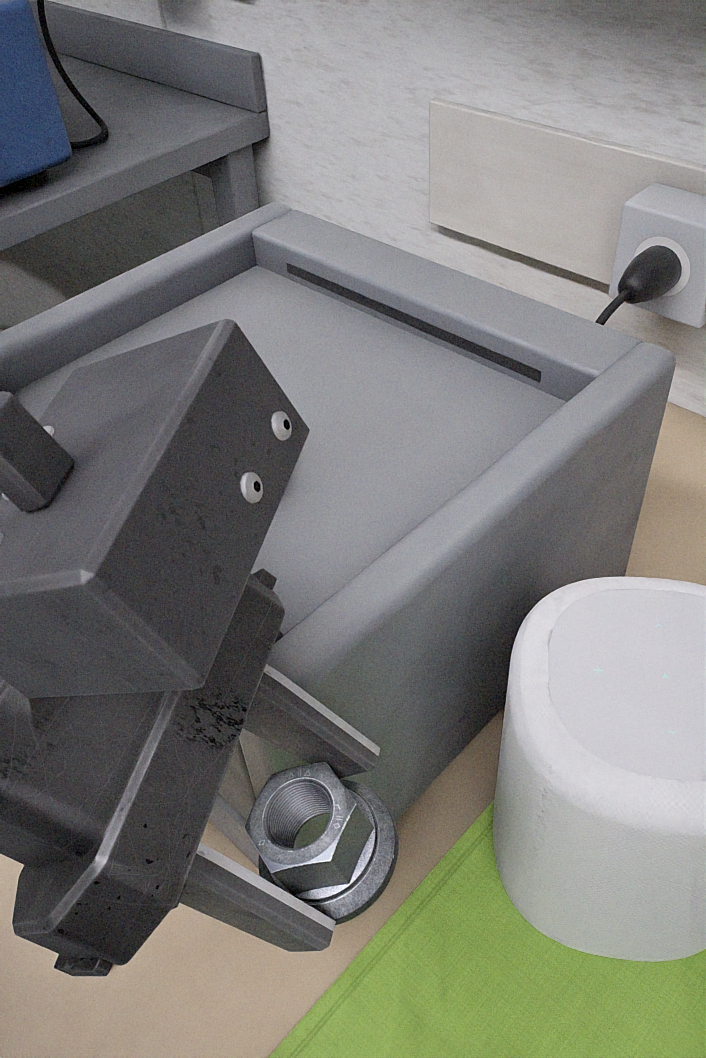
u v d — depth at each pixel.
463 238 0.888
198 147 0.940
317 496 0.481
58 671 0.154
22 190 0.860
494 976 0.464
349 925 0.489
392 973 0.468
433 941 0.479
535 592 0.513
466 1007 0.454
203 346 0.162
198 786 0.229
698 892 0.393
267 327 0.611
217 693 0.243
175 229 1.262
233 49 0.957
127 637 0.137
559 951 0.471
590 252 0.775
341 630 0.374
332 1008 0.457
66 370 0.586
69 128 0.978
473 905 0.491
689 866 0.375
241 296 0.645
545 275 0.841
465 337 0.561
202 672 0.145
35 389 0.572
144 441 0.147
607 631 0.415
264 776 0.385
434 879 0.503
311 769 0.279
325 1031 0.450
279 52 0.926
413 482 0.485
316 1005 0.459
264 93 0.972
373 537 0.455
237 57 0.950
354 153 0.930
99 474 0.146
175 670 0.142
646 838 0.363
